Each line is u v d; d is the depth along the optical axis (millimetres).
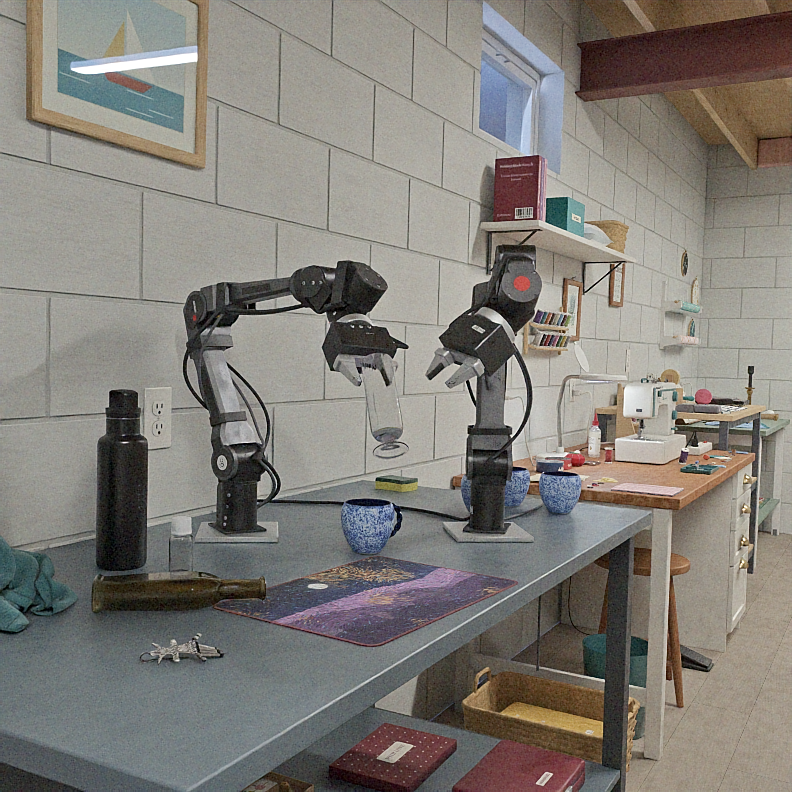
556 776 1832
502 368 1677
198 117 1739
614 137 4227
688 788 2423
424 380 2656
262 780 1883
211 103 1790
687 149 5612
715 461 3465
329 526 1730
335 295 1416
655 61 3602
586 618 3812
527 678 2671
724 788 2431
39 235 1451
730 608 3535
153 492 1702
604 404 4316
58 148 1475
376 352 1381
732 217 6126
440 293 2720
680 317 5699
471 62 2826
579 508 2012
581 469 3105
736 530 3547
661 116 4990
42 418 1478
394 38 2403
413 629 1099
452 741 2047
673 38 3566
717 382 6209
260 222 1943
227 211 1849
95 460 1575
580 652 3493
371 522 1475
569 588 3784
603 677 2702
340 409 2261
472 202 2895
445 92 2680
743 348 6125
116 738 781
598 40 3646
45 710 837
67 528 1530
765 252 6035
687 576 3606
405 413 2563
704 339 6240
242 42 1863
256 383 1959
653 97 4815
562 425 3786
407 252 2533
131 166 1614
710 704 3012
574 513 1947
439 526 1759
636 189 4618
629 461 3330
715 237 6183
